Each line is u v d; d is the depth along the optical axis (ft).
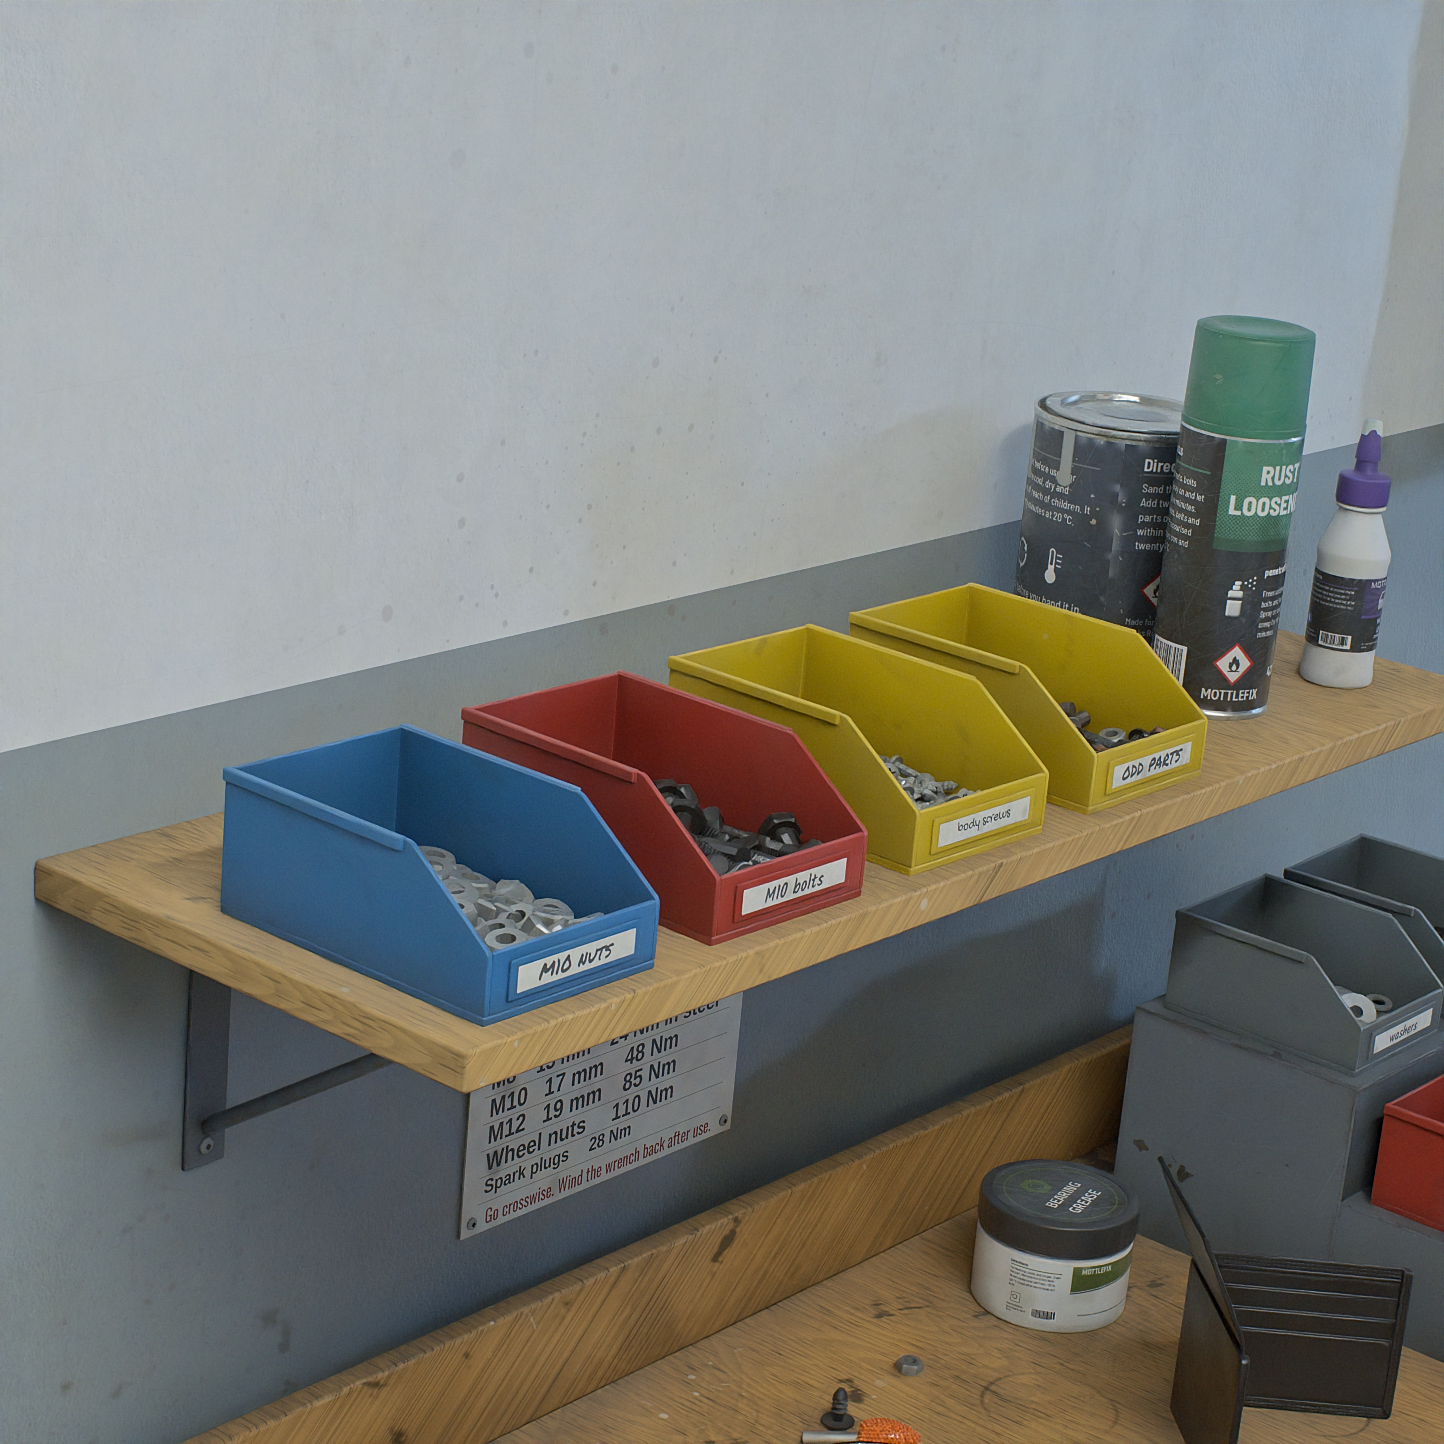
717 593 5.579
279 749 4.878
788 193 5.446
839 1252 6.222
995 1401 5.834
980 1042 6.605
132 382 4.480
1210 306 6.544
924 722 5.133
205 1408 5.130
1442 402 7.403
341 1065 4.720
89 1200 4.821
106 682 4.585
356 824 4.215
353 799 4.564
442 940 4.158
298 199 4.624
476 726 4.694
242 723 4.806
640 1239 5.894
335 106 4.631
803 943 4.554
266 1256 5.146
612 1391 5.752
